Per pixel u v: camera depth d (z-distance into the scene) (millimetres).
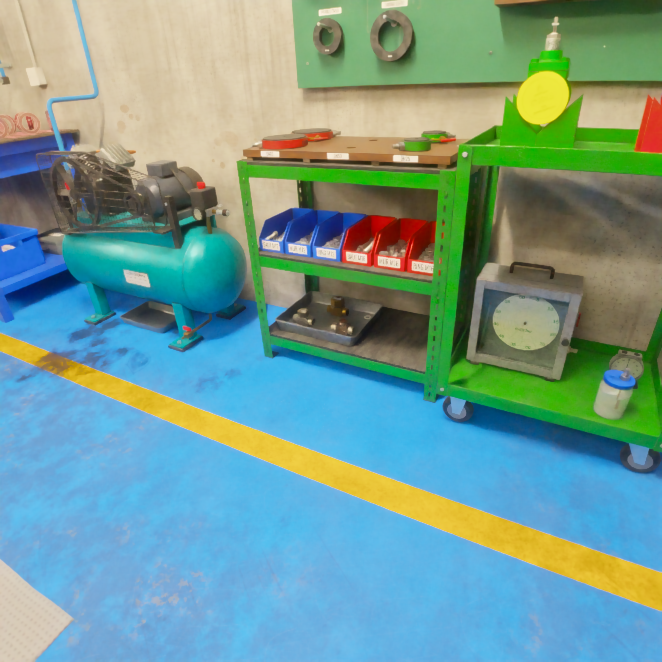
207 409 1565
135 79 1992
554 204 1432
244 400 1600
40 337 2079
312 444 1393
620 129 1200
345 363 1653
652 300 1424
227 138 1910
